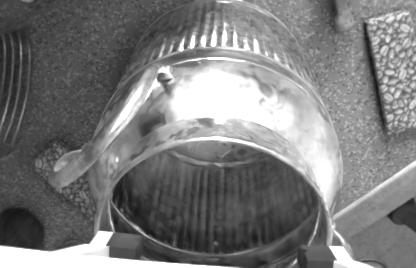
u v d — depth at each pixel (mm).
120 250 161
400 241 809
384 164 552
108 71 513
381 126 532
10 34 475
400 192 565
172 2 481
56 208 588
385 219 790
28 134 546
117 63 509
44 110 533
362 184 564
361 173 558
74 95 525
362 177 560
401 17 466
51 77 517
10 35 477
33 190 578
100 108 531
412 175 553
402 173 553
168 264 126
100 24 492
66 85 520
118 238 169
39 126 542
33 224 579
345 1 456
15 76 517
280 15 484
